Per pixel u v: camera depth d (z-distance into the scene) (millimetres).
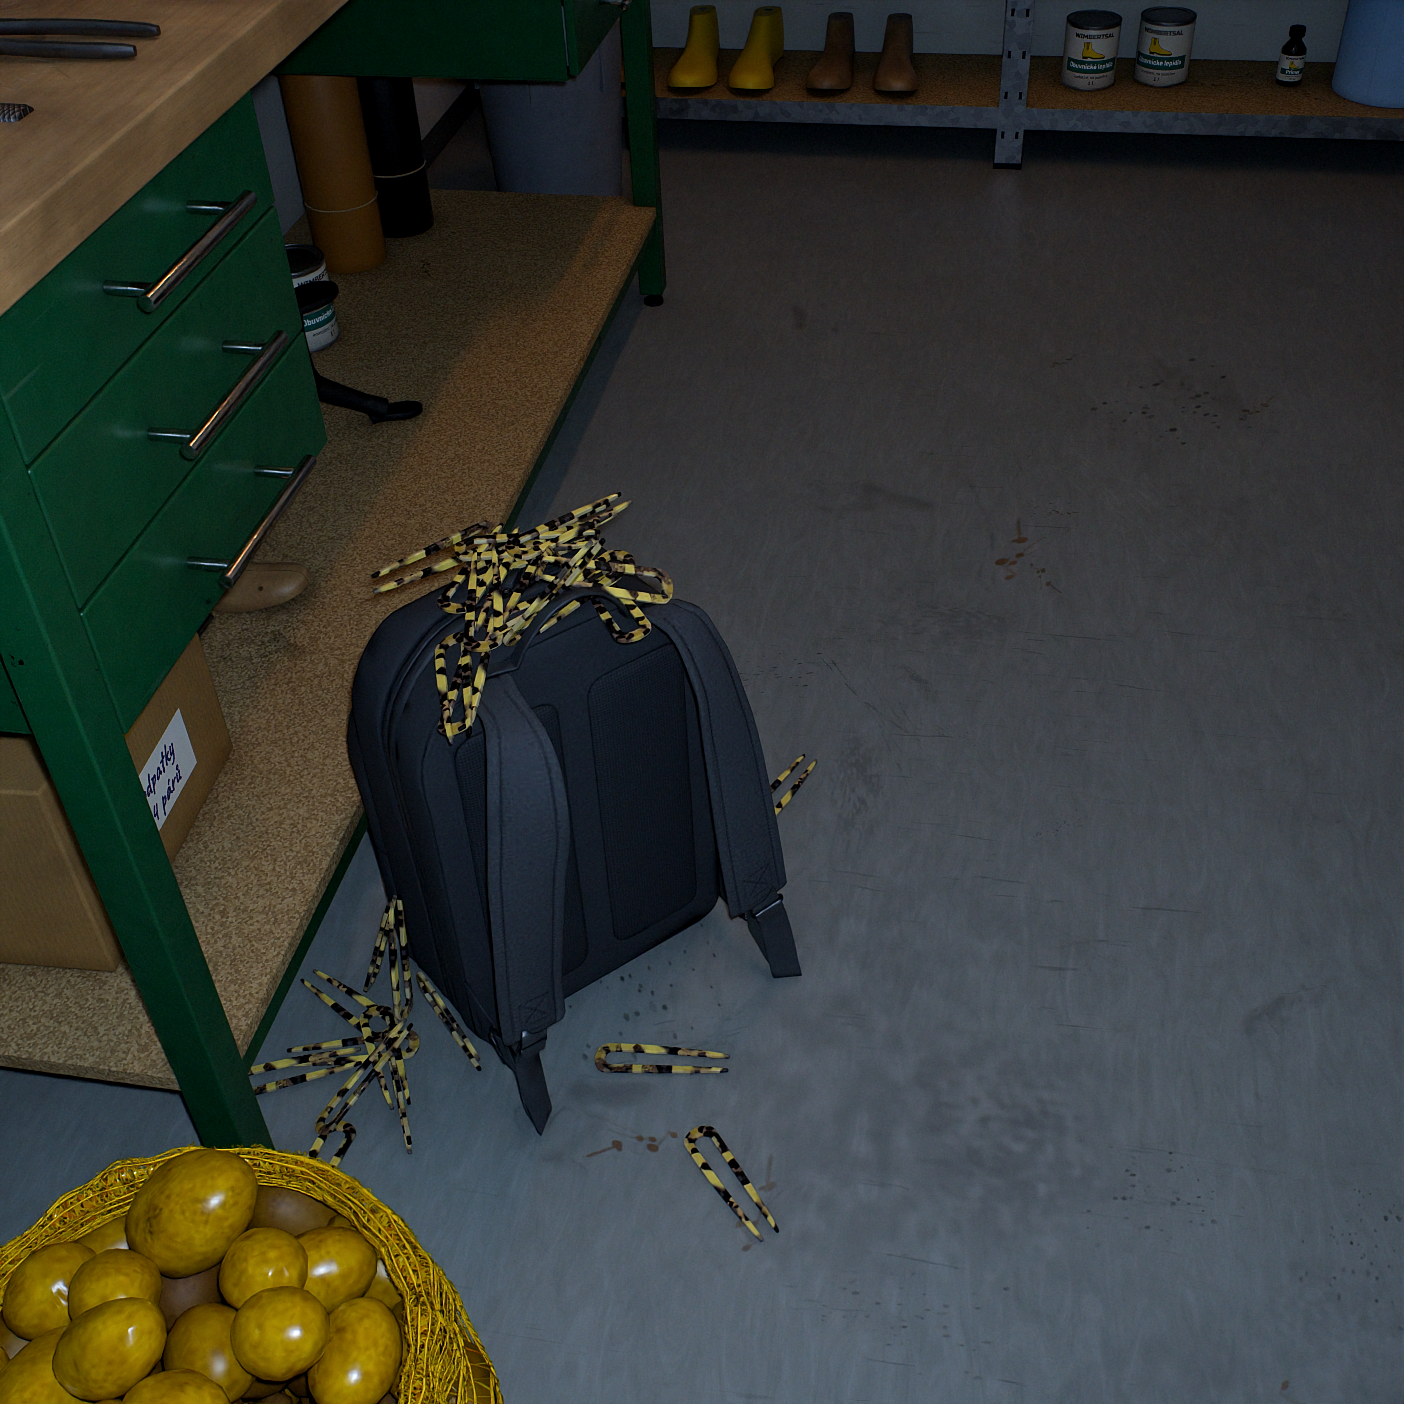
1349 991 1575
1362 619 2020
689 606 1369
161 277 1041
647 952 1648
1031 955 1625
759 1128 1481
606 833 1502
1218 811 1771
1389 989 1575
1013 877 1708
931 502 2259
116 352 1066
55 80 1071
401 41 2119
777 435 2413
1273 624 2019
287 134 2626
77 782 1103
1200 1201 1406
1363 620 2018
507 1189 1442
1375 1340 1303
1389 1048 1521
